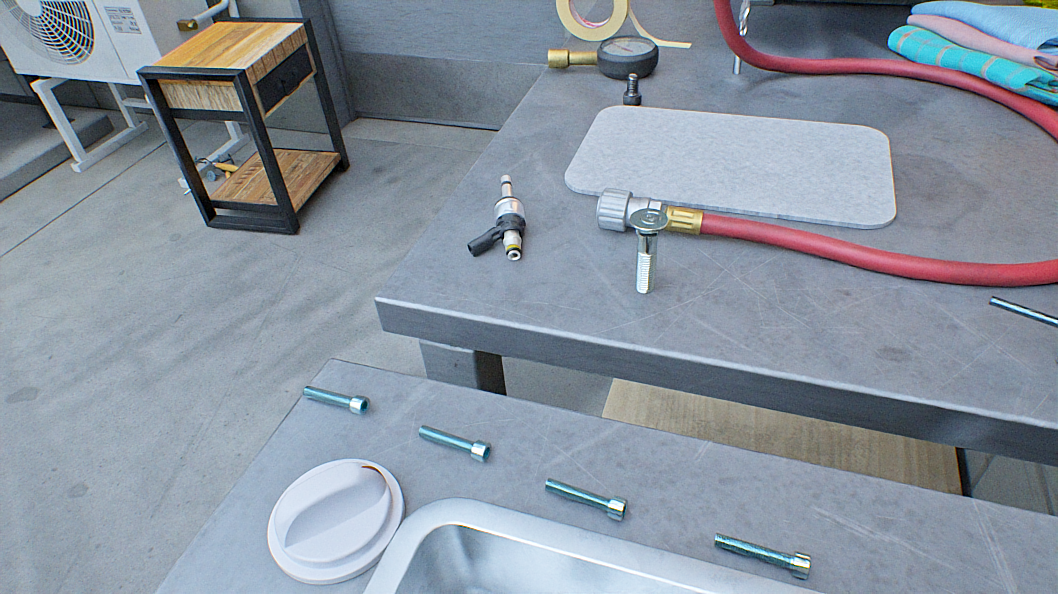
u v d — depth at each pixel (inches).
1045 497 31.96
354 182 88.30
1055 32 21.27
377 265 74.62
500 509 9.76
